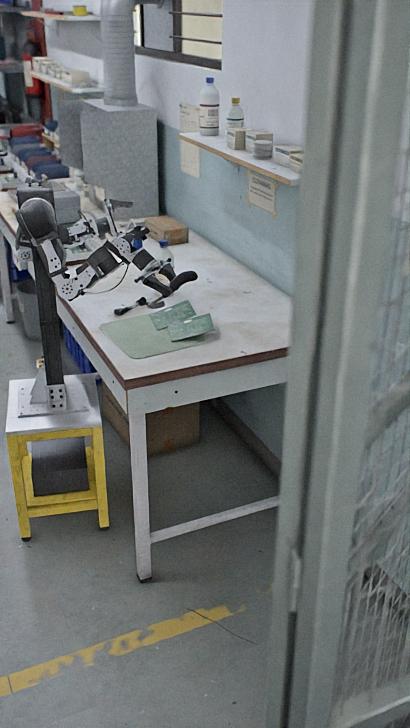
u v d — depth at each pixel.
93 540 2.592
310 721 0.937
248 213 2.743
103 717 1.958
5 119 5.749
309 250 0.712
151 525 2.667
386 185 0.622
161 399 2.099
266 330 2.310
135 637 2.202
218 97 2.587
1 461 3.027
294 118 2.326
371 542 1.181
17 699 2.006
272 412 2.876
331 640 0.879
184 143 3.172
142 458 2.185
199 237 3.191
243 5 2.487
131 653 2.149
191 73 2.974
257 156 2.270
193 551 2.544
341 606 0.858
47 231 2.077
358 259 0.644
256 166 2.184
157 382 2.053
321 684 0.911
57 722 1.944
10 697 2.012
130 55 3.262
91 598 2.343
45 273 2.304
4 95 6.888
